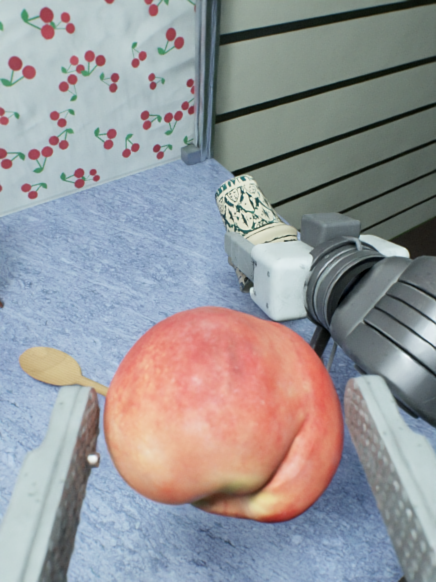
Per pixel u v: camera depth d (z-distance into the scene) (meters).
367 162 1.350
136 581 0.415
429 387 0.213
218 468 0.138
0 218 0.734
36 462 0.124
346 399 0.163
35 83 0.633
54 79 0.644
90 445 0.146
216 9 0.686
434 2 1.052
